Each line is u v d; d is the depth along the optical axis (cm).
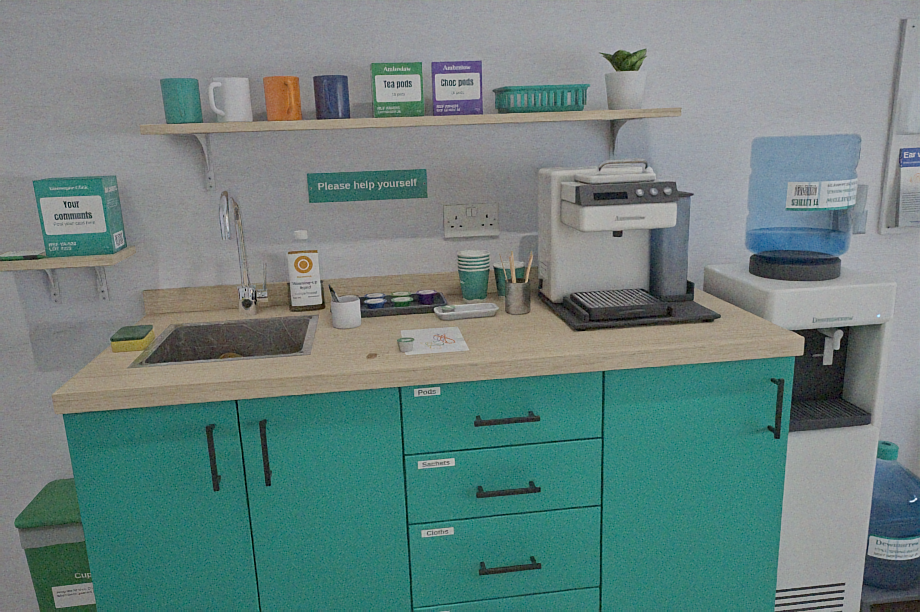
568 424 141.2
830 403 175.7
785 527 173.2
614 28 178.6
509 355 136.1
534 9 175.0
